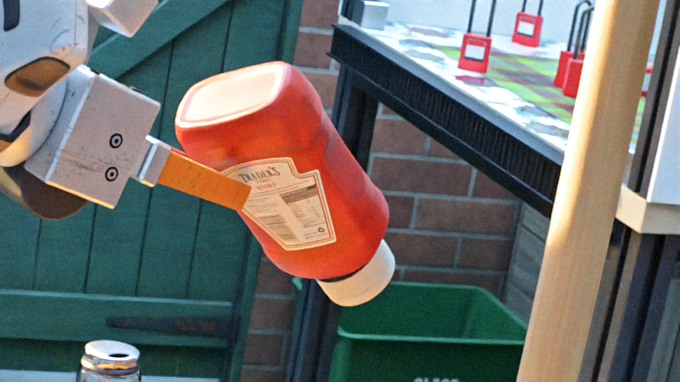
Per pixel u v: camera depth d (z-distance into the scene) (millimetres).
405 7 2344
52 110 838
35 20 788
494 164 1785
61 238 3045
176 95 3035
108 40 2949
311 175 942
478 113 1830
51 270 3057
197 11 2981
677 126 1536
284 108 912
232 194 938
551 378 892
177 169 891
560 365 890
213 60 3038
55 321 3067
